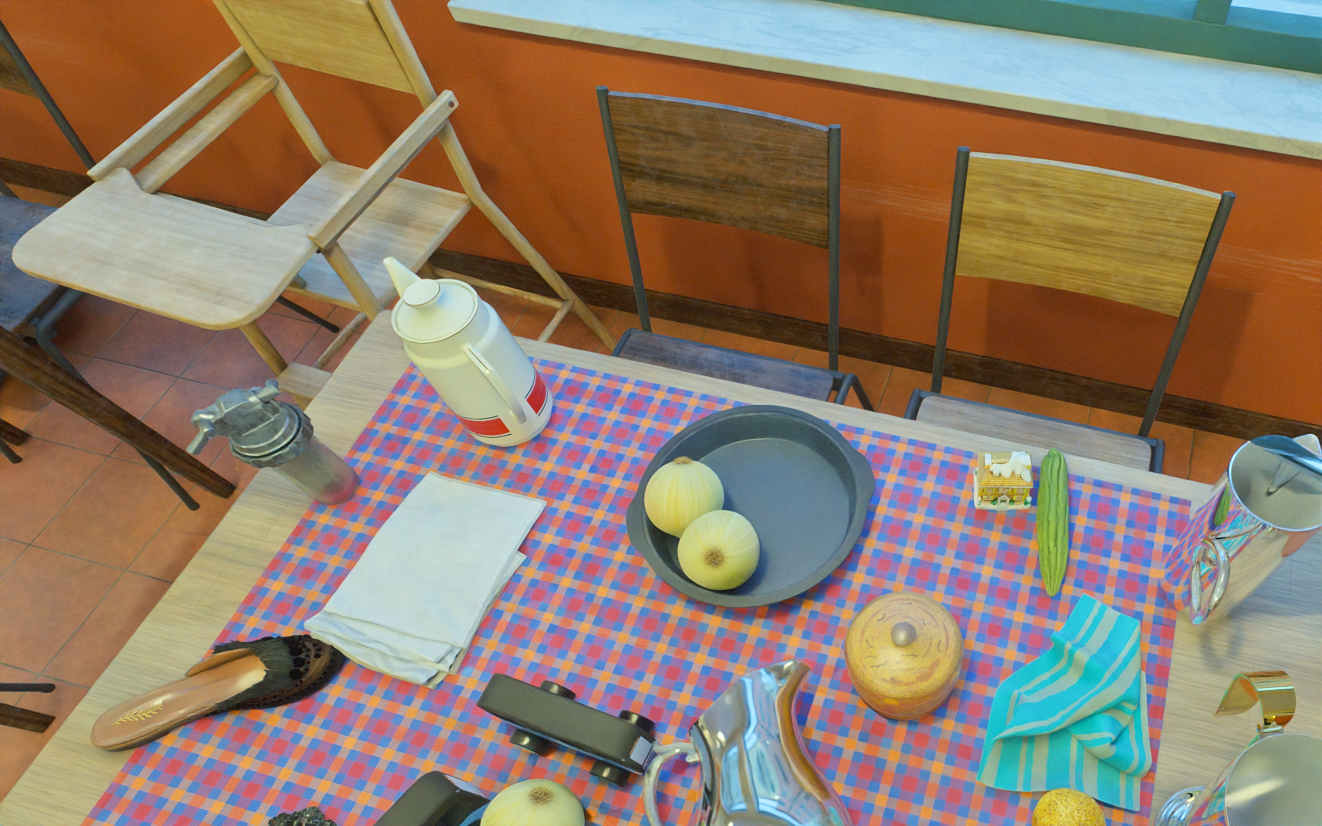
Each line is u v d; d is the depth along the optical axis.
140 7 1.647
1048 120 1.329
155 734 0.836
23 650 1.695
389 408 1.041
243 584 0.928
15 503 1.862
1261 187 1.331
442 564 0.921
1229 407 1.815
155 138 1.321
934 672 0.772
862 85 1.332
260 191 2.079
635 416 1.028
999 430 1.360
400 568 0.919
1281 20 1.260
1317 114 1.239
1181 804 0.796
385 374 1.068
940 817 0.799
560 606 0.909
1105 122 1.274
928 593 0.910
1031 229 1.176
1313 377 1.671
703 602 0.867
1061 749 0.826
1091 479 0.975
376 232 1.469
